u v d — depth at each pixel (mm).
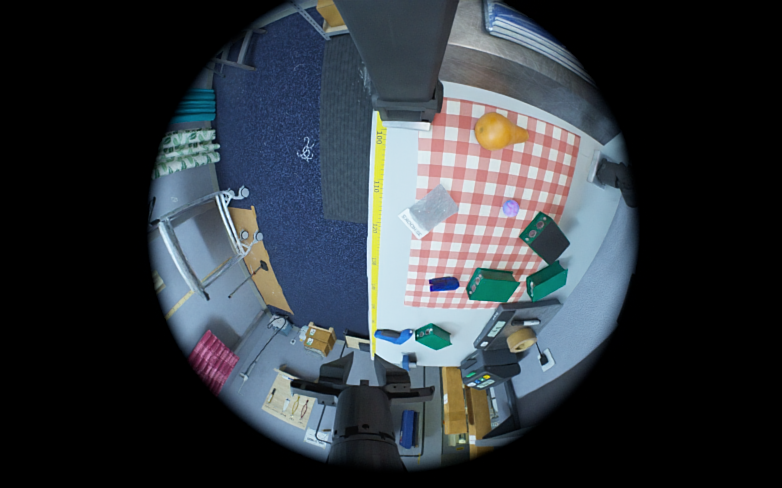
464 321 507
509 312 415
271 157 1193
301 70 865
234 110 998
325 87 925
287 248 1621
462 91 237
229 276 1628
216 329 1272
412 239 381
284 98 967
